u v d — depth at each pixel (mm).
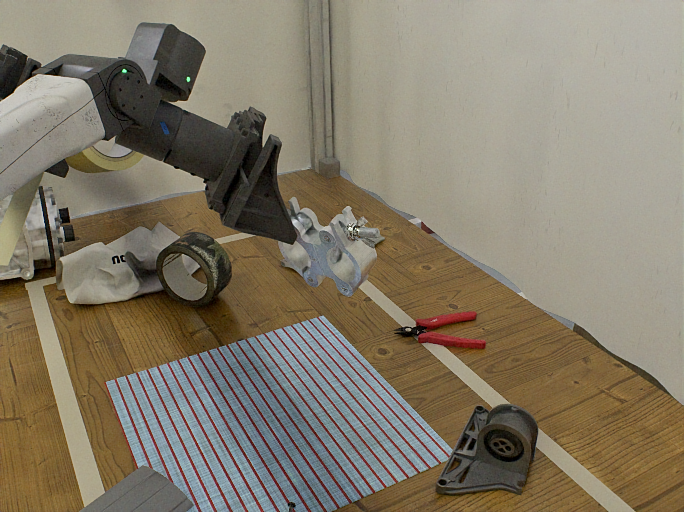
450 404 882
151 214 1419
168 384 926
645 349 924
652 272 881
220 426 852
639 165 854
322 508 735
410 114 1302
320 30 1467
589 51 879
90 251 1131
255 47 1463
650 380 1110
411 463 791
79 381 936
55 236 1158
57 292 1148
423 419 858
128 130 646
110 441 832
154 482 747
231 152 682
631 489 749
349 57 1441
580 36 881
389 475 775
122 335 1033
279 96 1531
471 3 1059
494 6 1021
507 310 1074
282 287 1149
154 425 855
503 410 776
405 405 880
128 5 1301
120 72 589
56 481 775
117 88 578
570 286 1025
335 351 986
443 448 811
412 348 991
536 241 1049
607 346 977
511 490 749
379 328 1038
